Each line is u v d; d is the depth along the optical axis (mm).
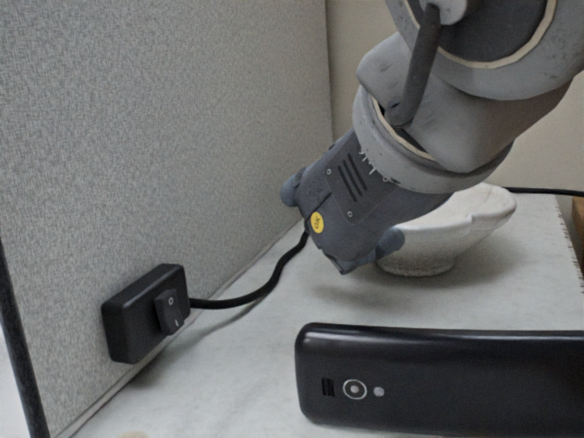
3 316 226
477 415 232
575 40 125
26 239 237
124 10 295
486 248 458
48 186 248
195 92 367
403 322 349
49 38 246
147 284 299
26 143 236
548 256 432
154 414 278
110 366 292
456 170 191
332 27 664
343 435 252
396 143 207
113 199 290
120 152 295
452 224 357
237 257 434
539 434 231
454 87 168
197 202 373
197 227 374
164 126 333
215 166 396
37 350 244
